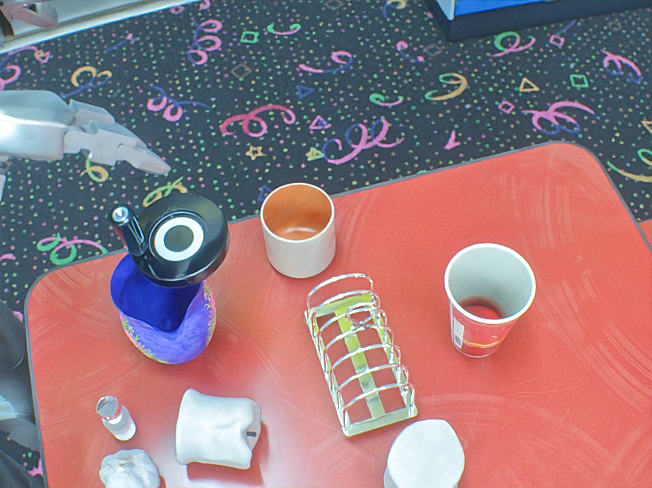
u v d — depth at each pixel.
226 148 1.990
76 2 2.243
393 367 0.744
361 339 0.850
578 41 2.196
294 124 2.029
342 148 1.977
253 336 0.856
